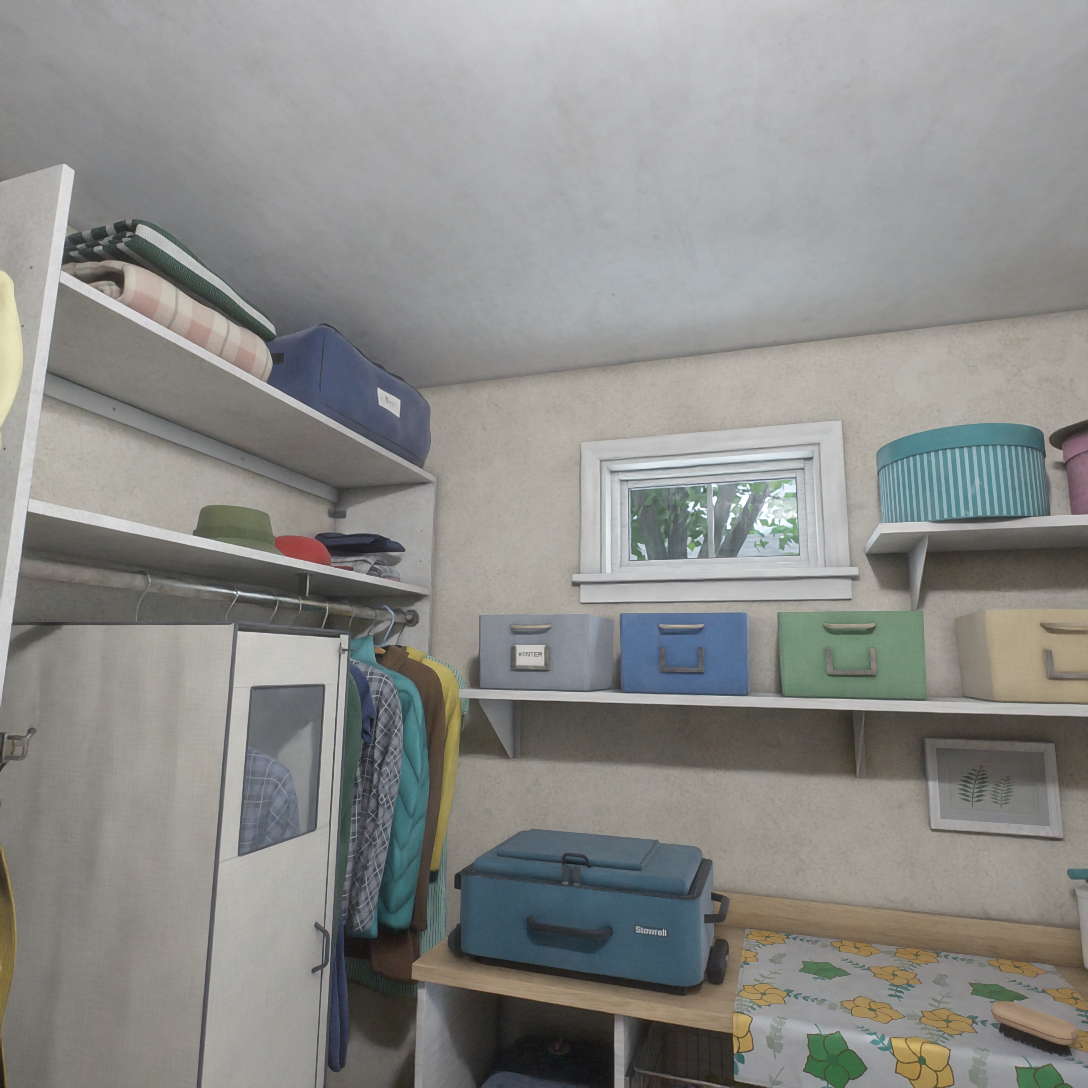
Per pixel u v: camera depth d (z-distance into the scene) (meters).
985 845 1.670
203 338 1.402
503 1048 1.923
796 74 1.092
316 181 1.355
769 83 1.110
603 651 1.892
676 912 1.425
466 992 1.750
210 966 1.053
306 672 1.299
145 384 1.501
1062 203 1.381
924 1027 1.296
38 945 1.154
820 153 1.260
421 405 2.149
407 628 2.221
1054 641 1.448
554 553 2.130
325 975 1.316
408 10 0.994
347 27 1.022
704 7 0.983
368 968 2.011
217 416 1.693
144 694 1.166
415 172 1.326
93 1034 1.092
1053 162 1.270
